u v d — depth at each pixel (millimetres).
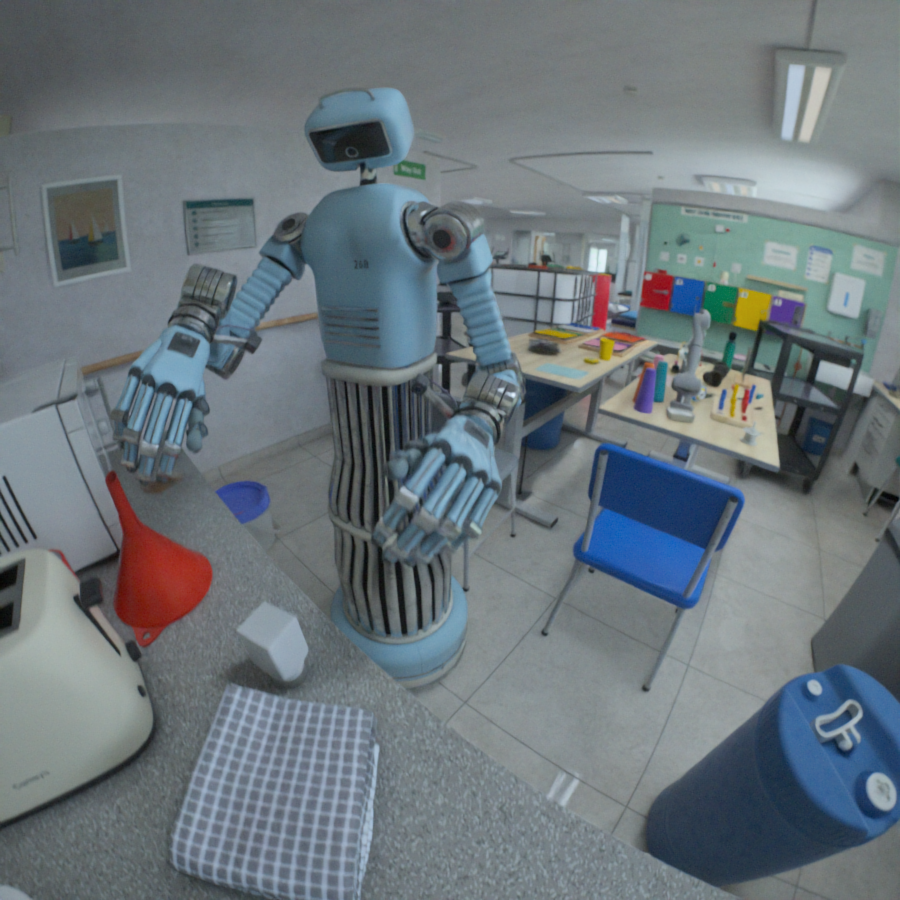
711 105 1711
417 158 2602
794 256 2430
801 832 305
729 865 414
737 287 2753
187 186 1569
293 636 340
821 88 993
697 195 2808
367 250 654
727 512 774
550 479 2363
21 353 1211
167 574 425
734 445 1185
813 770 344
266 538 1717
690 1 832
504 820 249
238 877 152
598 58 1485
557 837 231
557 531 1923
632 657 1248
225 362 697
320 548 1777
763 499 2119
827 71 844
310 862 172
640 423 1358
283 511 2017
